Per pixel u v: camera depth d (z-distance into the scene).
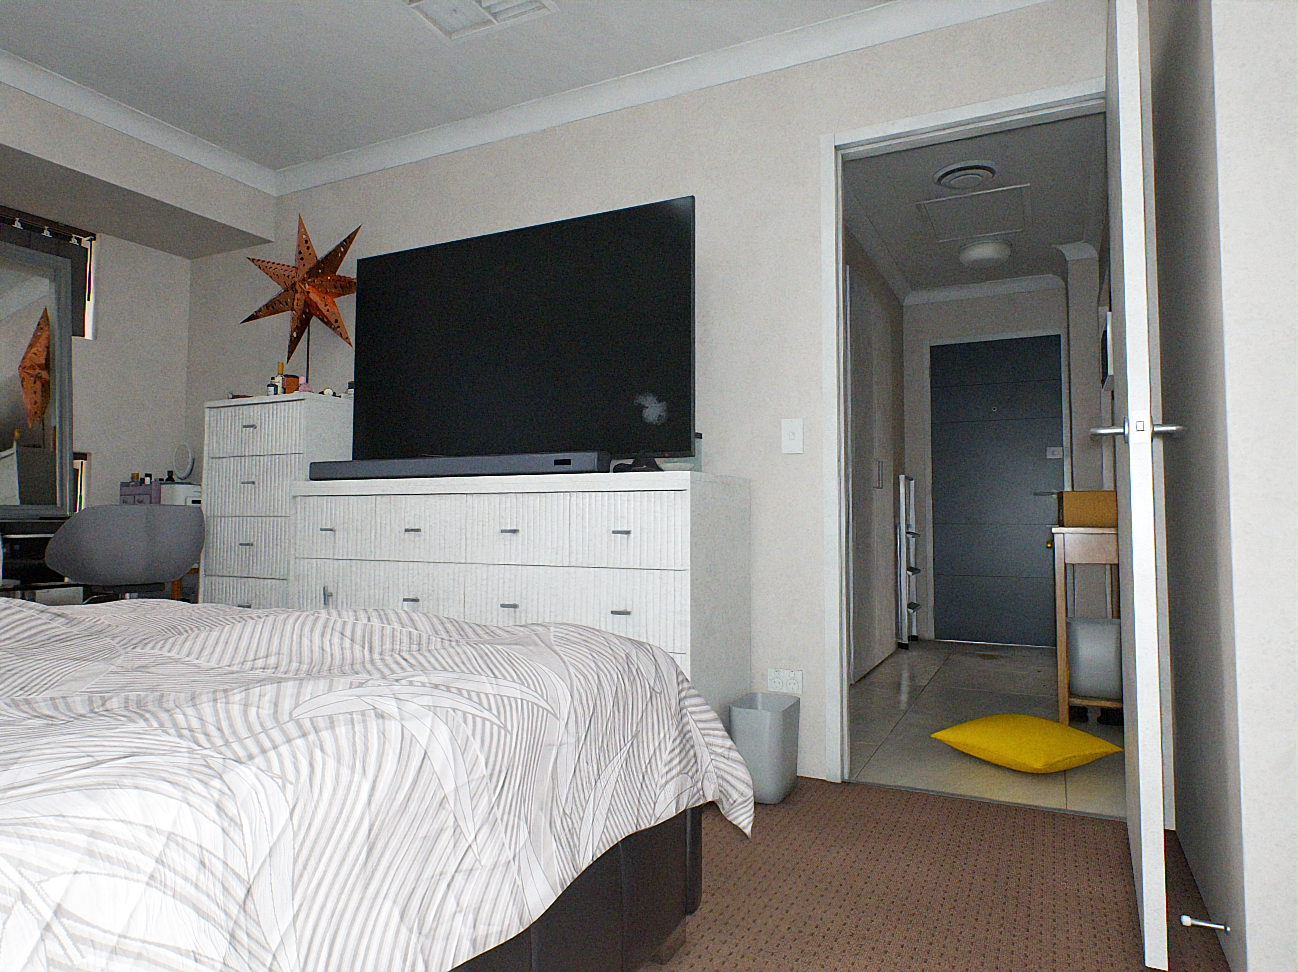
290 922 0.776
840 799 2.386
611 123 3.050
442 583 2.647
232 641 1.243
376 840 0.864
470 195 3.335
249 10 2.575
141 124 3.266
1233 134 1.417
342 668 1.155
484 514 2.584
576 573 2.421
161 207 3.433
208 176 3.555
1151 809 1.481
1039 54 2.401
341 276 3.455
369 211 3.585
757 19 2.614
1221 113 1.426
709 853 1.997
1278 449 1.366
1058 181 3.854
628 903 1.319
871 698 3.743
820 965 1.495
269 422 3.169
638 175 2.987
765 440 2.716
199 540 3.132
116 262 3.796
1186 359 1.796
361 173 3.609
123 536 2.893
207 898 0.683
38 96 2.954
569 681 1.237
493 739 1.042
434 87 3.031
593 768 1.268
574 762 1.217
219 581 3.252
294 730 0.851
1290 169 1.378
